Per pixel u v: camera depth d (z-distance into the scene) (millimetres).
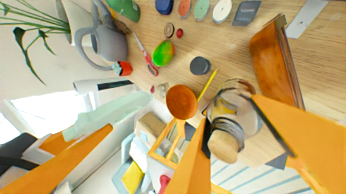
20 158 88
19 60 573
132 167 1586
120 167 1677
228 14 176
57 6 358
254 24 167
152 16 282
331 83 139
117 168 1747
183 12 219
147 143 1295
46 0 564
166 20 260
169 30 253
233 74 206
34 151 91
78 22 338
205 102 263
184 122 1087
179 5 220
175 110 302
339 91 137
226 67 210
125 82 1101
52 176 63
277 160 600
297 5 137
